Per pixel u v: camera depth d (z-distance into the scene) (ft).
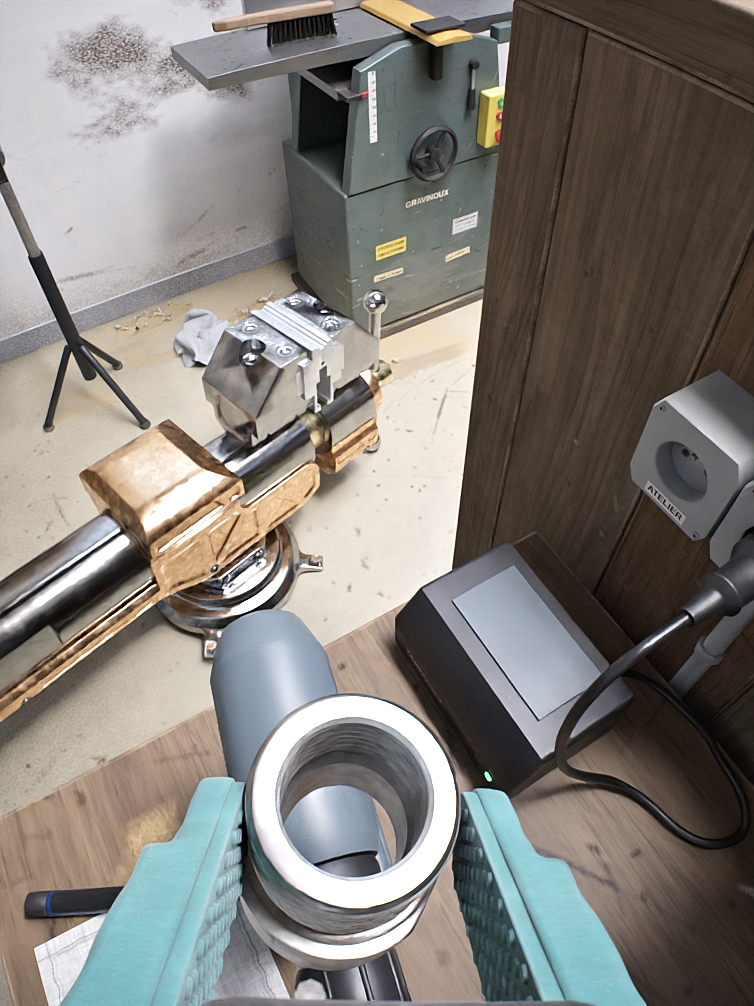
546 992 0.292
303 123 5.982
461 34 4.752
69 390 6.622
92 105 5.705
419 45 4.949
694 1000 1.339
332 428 4.902
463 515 2.784
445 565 5.299
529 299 1.767
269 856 0.434
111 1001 0.264
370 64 4.879
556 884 0.380
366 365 4.756
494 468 2.360
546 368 1.832
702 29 1.017
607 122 1.281
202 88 6.100
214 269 7.514
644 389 1.522
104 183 6.246
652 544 1.733
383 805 0.609
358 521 5.573
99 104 5.730
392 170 5.637
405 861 0.446
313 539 5.475
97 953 0.293
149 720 4.588
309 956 0.499
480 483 2.512
